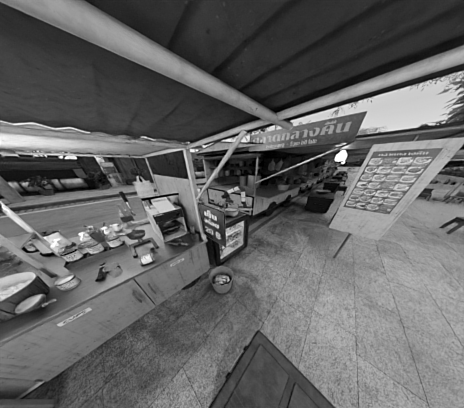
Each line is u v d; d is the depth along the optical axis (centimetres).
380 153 111.6
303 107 28.7
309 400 48.4
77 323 65.0
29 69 18.2
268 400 48.5
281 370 55.5
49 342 59.6
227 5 11.6
